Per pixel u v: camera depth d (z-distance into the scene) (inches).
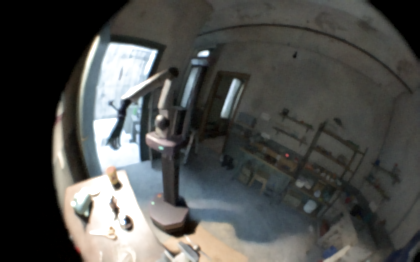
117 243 6.74
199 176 86.30
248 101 101.94
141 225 13.56
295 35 55.96
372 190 50.23
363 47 24.29
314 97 75.56
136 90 13.82
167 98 22.34
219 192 79.65
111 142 11.39
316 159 84.40
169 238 35.88
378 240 21.84
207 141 157.05
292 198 85.55
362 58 35.02
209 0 26.34
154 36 27.40
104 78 45.32
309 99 77.85
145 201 44.75
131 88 101.22
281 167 82.99
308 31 43.23
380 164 46.45
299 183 81.07
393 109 38.27
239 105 106.89
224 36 85.90
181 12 25.20
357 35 19.68
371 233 30.43
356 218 42.89
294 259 45.39
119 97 88.75
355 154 66.81
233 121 113.19
